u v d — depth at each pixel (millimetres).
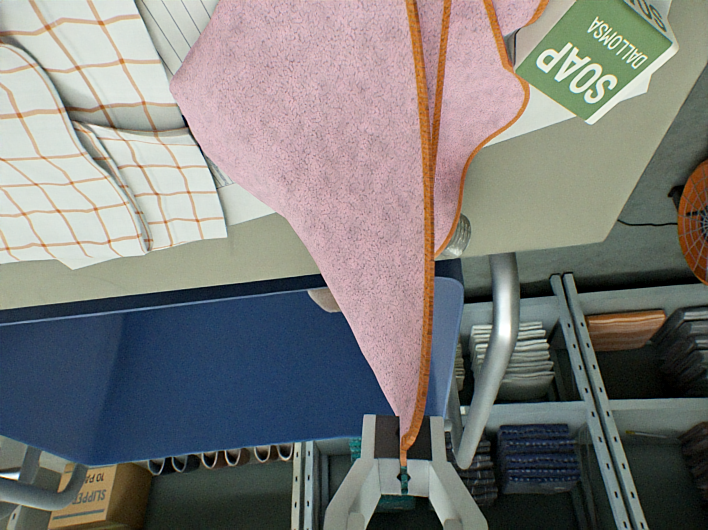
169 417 973
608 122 290
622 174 325
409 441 167
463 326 2240
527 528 2157
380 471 172
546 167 315
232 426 945
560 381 2362
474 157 305
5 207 301
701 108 1487
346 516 154
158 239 330
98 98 255
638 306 2127
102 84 249
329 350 985
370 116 189
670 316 2189
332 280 209
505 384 2135
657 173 1686
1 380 775
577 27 218
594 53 229
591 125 291
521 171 317
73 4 216
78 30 224
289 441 916
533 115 281
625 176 326
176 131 260
